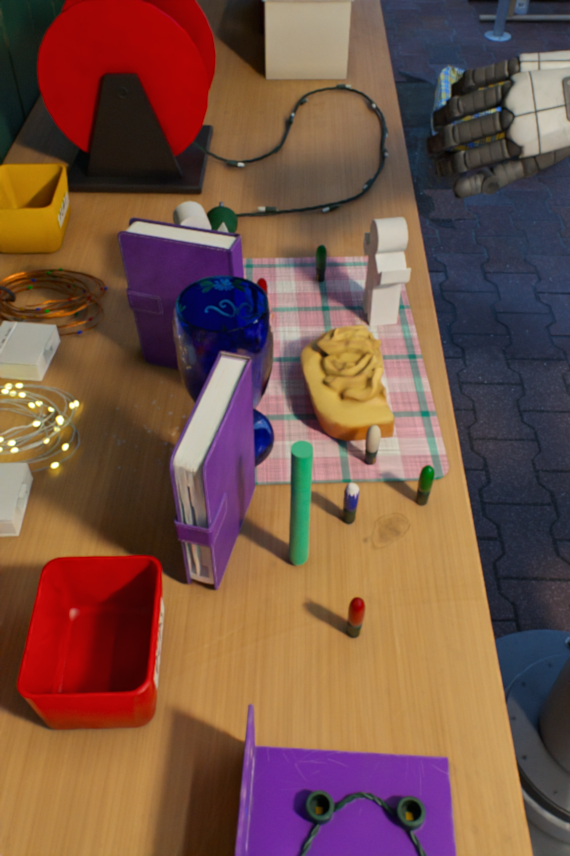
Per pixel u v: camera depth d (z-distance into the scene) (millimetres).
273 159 1038
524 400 2019
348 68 1245
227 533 574
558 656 1372
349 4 1139
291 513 552
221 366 536
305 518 553
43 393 727
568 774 1233
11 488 622
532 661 1466
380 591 583
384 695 527
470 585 587
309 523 565
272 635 557
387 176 1009
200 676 535
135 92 903
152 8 847
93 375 744
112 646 546
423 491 623
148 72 896
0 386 715
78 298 818
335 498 643
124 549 607
